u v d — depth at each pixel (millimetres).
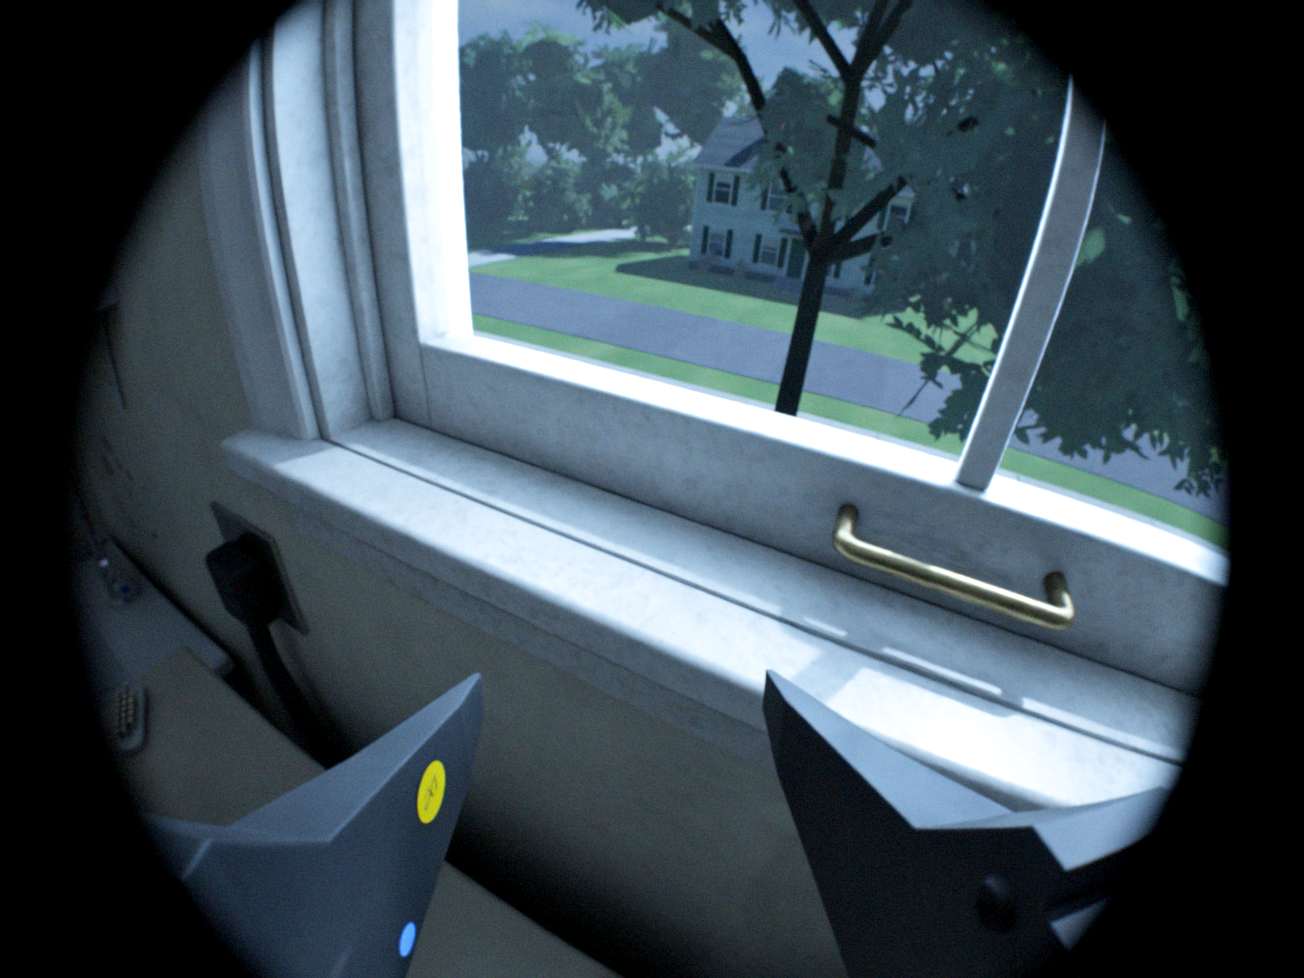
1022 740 185
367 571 388
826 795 90
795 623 232
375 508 275
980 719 193
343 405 336
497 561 248
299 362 308
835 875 86
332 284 303
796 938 358
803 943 358
